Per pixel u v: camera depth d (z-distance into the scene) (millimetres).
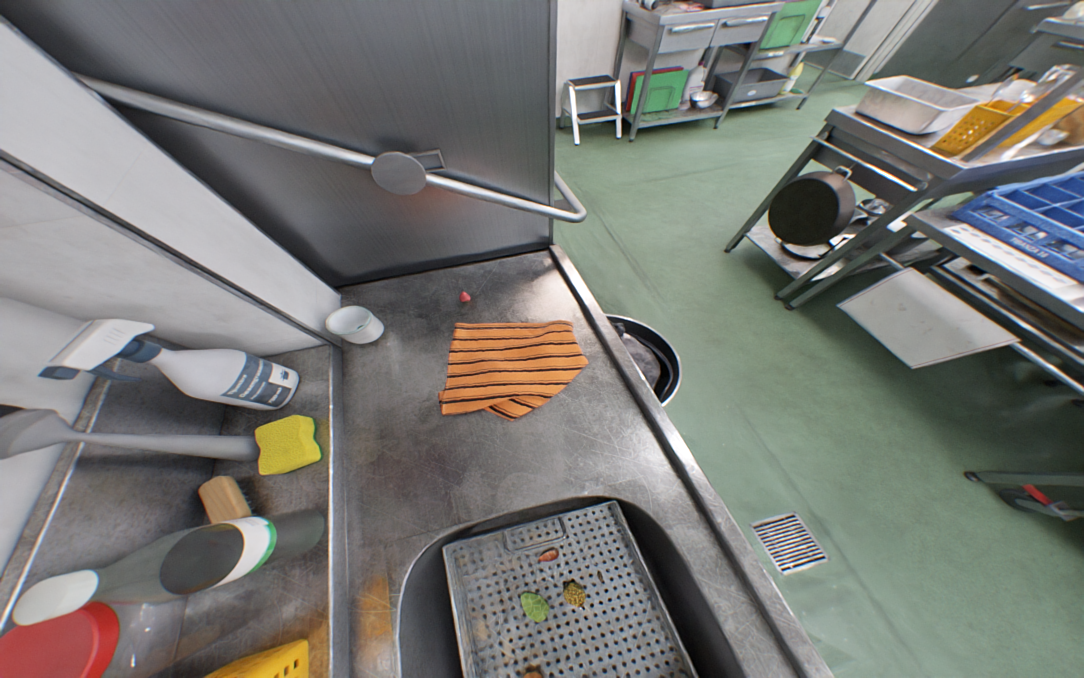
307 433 494
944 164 1000
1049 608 1026
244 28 345
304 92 407
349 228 617
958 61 2850
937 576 1081
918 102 1019
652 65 2296
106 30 324
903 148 1074
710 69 2871
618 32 2465
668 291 1840
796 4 2347
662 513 463
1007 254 986
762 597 392
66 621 260
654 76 2549
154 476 414
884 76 3261
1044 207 977
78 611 263
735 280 1870
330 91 413
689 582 441
